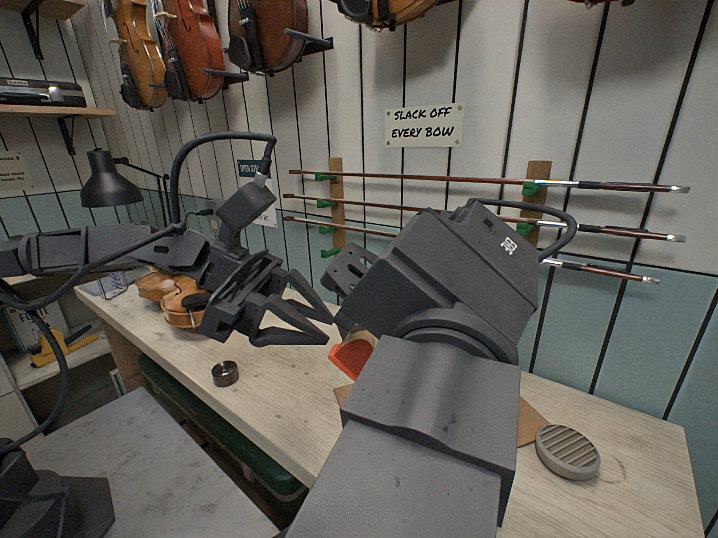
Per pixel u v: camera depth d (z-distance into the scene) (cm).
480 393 9.2
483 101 53.2
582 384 58.0
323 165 78.0
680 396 49.8
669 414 51.5
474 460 7.7
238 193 29.6
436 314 11.0
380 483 7.6
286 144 83.2
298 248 93.4
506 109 51.6
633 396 53.6
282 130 82.5
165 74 81.5
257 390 59.7
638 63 41.3
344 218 78.7
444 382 9.4
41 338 129.5
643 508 39.3
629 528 37.3
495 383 9.4
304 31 59.0
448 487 7.4
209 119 99.5
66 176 144.0
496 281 13.6
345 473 7.9
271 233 99.0
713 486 50.9
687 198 42.5
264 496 78.1
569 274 53.7
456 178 55.8
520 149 52.2
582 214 49.9
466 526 6.7
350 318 30.1
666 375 50.0
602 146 46.0
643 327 49.8
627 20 40.7
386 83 62.1
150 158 131.6
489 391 9.2
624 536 36.6
